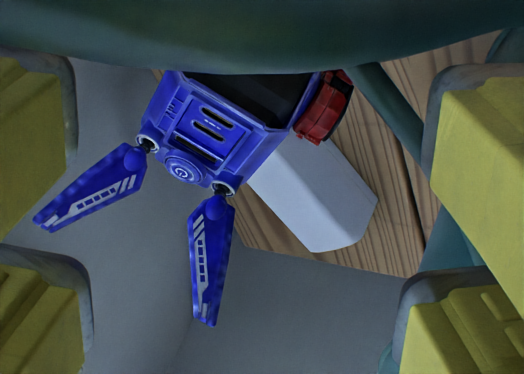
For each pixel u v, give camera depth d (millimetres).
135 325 449
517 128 83
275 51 88
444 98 92
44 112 90
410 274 387
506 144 79
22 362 93
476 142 84
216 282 199
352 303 475
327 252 403
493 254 81
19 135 84
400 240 367
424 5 109
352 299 477
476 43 256
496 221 80
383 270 394
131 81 417
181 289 486
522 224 74
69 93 96
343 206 329
